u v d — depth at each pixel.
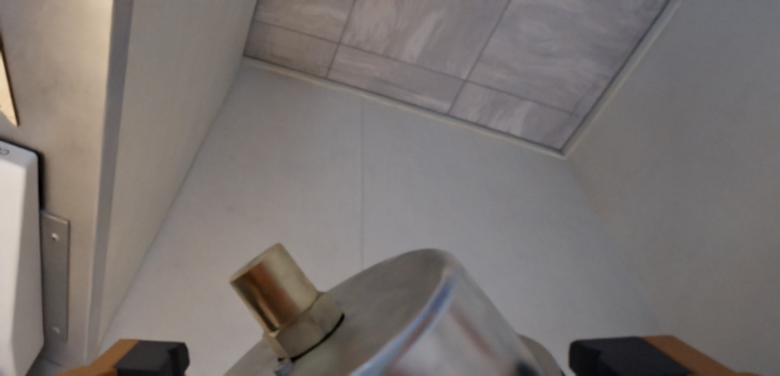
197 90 0.614
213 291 0.616
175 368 0.093
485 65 1.010
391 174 0.885
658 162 0.758
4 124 0.318
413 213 0.800
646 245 0.733
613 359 0.063
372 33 1.062
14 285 0.346
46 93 0.290
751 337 0.515
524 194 0.895
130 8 0.265
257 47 1.176
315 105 1.058
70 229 0.355
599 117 0.952
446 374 0.062
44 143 0.315
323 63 1.140
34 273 0.375
